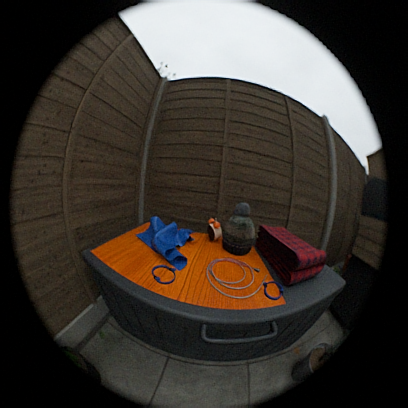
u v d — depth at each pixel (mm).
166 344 237
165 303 191
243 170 705
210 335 186
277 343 165
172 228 487
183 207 797
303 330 140
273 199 686
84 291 256
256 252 464
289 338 154
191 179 765
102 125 342
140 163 747
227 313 178
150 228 544
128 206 702
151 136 758
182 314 173
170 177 787
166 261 350
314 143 549
